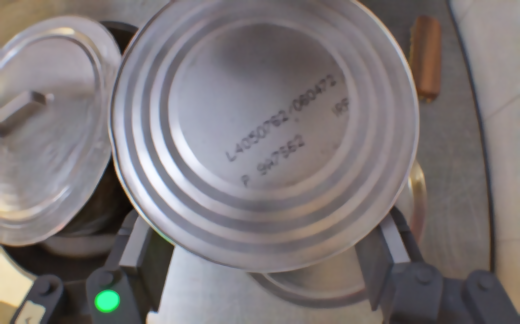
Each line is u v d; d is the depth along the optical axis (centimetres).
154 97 7.9
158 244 10.2
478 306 6.5
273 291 40.9
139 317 6.9
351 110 7.7
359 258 11.3
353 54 7.9
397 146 7.6
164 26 8.1
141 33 8.2
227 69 7.9
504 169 41.9
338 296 41.8
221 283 43.2
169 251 11.4
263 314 41.9
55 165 31.9
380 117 7.7
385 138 7.6
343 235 7.3
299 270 43.1
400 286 7.5
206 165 7.6
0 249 39.2
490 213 45.5
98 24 36.0
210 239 7.4
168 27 8.2
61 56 35.3
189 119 7.7
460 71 49.0
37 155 32.3
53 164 31.9
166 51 8.1
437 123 47.0
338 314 41.4
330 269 42.9
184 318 42.2
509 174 40.4
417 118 7.6
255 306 42.3
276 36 8.0
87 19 36.5
